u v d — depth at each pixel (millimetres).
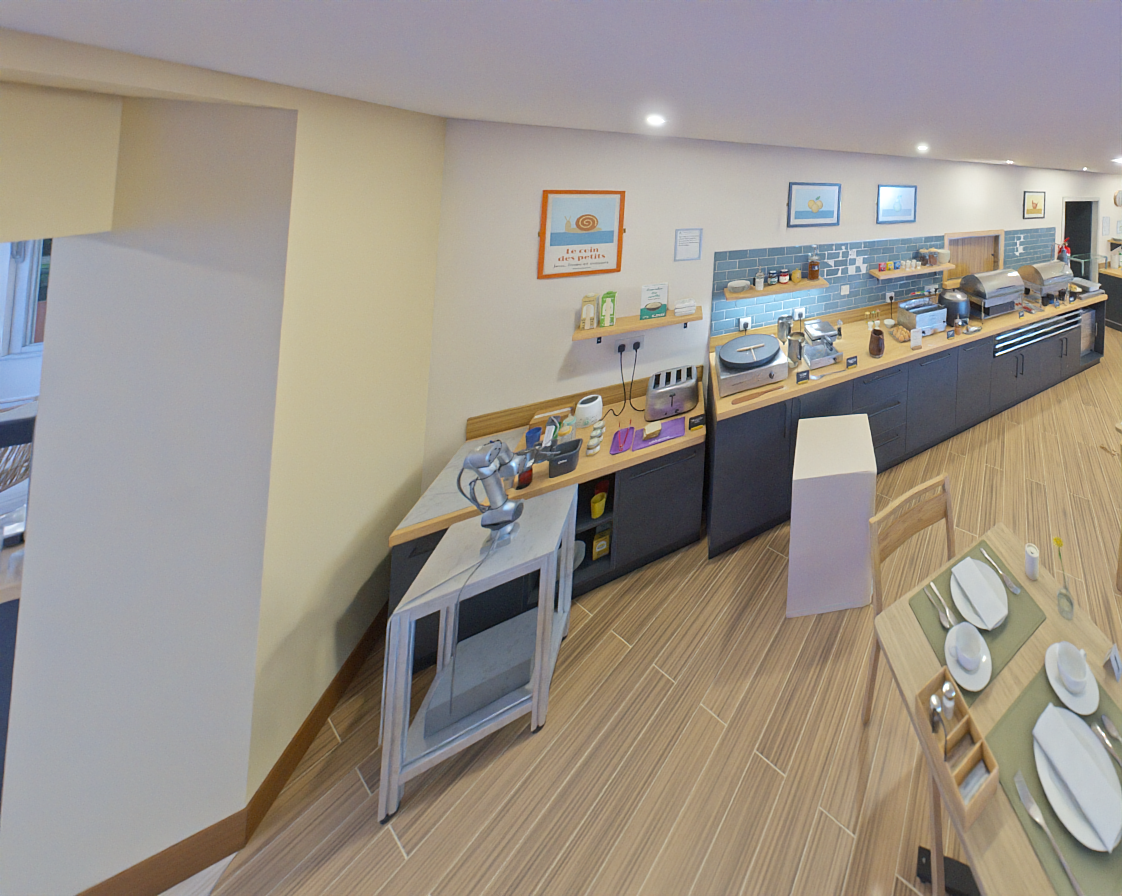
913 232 3609
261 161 1126
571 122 1831
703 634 1669
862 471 1821
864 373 2455
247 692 1119
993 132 1482
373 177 1457
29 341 2884
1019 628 1178
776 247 2841
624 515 1855
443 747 1239
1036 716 986
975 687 1024
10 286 2825
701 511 2054
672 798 1233
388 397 1596
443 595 1228
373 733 1342
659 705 1443
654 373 2398
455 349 1902
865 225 3297
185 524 1061
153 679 1036
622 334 2300
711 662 1576
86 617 983
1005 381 3323
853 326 3130
